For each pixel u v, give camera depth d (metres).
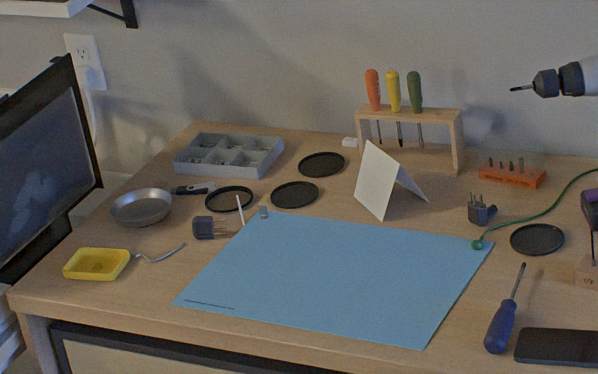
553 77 1.890
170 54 2.476
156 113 2.565
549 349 1.758
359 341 1.851
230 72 2.435
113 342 2.104
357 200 2.178
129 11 2.456
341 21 2.273
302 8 2.294
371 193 2.141
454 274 1.952
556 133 2.196
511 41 2.148
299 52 2.344
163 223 2.208
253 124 2.472
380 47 2.264
